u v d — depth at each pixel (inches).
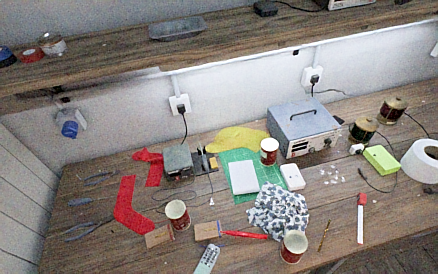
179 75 38.63
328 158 42.36
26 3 27.19
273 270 30.86
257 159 43.21
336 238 33.00
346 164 41.22
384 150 40.81
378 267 60.53
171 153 41.41
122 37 28.90
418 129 45.47
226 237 34.18
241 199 37.98
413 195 36.48
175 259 32.65
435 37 47.15
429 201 35.65
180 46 26.12
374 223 34.02
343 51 43.74
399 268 60.04
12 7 27.12
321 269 50.41
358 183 38.55
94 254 33.89
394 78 52.70
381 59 47.62
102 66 24.37
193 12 32.43
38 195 40.87
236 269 31.26
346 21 27.89
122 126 42.93
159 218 36.91
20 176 37.84
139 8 30.44
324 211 35.77
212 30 28.39
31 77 23.81
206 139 47.71
